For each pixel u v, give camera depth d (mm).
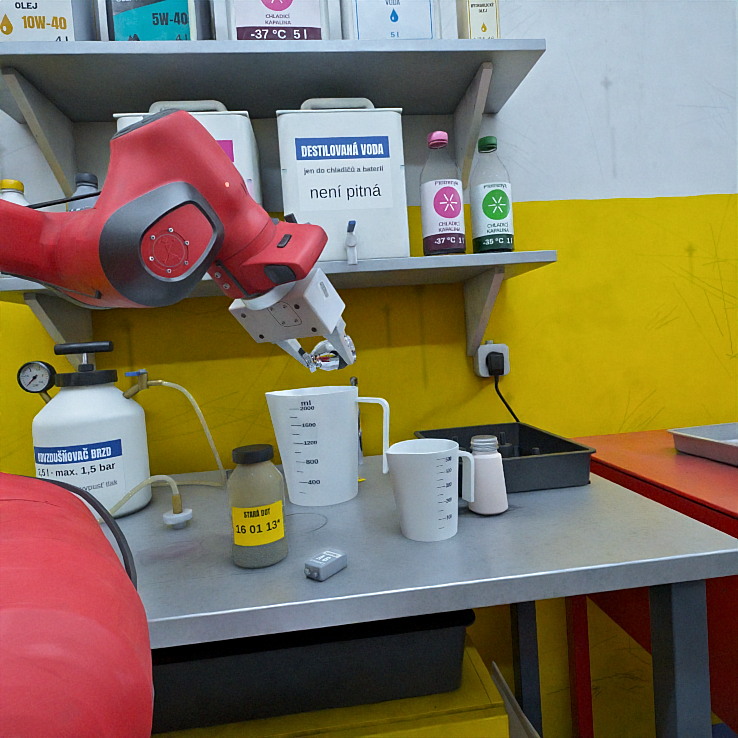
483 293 1033
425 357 1167
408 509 633
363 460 1066
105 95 968
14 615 143
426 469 619
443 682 688
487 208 1011
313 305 529
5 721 129
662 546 570
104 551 209
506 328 1186
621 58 1194
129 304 432
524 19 1166
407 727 641
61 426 770
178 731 658
